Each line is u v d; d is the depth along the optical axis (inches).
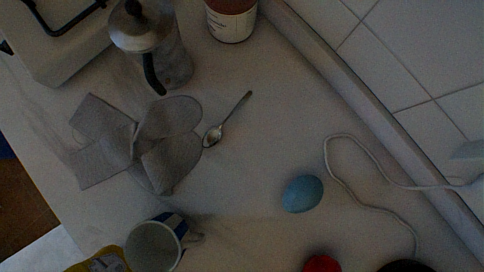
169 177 15.24
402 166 16.16
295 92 16.88
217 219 15.45
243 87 16.79
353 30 12.28
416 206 15.99
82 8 14.18
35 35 13.81
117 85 16.52
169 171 15.34
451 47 8.54
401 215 15.86
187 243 12.24
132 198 15.43
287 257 15.23
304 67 17.19
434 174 13.98
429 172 14.03
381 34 10.96
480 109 9.17
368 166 16.29
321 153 16.31
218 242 15.23
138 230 12.96
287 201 14.16
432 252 15.54
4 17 13.93
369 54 12.55
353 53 13.56
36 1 14.17
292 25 15.58
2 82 16.25
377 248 15.48
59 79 15.11
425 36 9.15
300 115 16.65
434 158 13.61
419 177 15.25
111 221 15.15
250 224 15.47
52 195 15.22
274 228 15.48
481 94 8.73
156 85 11.37
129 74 16.66
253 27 16.68
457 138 11.18
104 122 15.99
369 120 15.92
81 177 15.40
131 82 16.58
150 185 15.45
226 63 17.01
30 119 15.93
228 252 15.15
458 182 13.11
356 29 12.06
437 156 13.28
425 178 14.74
